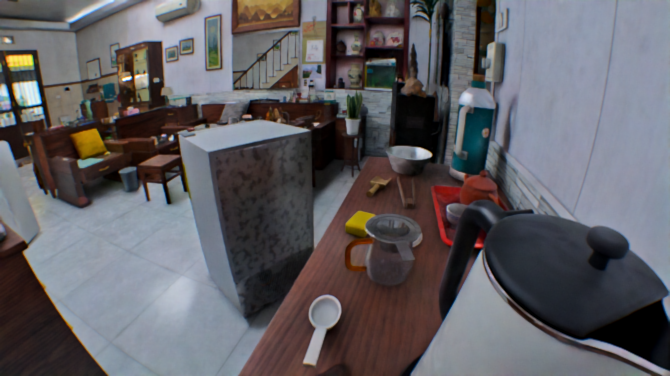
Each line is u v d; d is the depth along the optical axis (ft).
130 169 8.590
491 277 0.403
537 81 1.782
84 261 4.620
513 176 2.256
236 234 3.508
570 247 0.396
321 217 7.283
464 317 0.461
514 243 0.436
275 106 12.081
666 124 0.618
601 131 1.015
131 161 9.316
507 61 2.479
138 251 5.288
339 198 8.390
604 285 0.303
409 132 7.153
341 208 2.130
